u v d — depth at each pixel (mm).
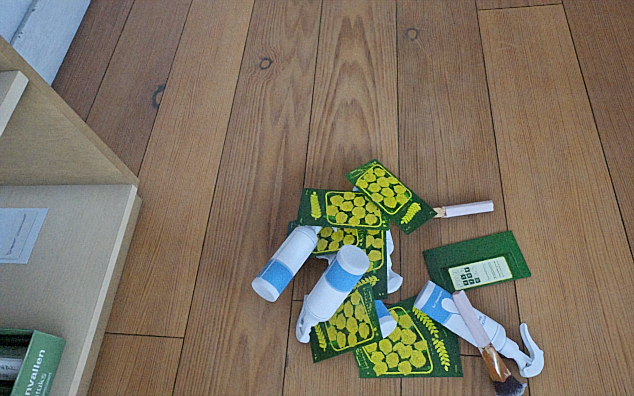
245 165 892
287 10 1095
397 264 742
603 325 646
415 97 902
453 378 647
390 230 773
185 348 735
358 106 915
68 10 1168
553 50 900
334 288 609
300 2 1102
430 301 643
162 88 1038
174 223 855
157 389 710
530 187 767
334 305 630
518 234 732
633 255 685
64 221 792
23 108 631
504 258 714
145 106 1019
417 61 946
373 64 963
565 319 659
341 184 834
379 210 734
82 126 673
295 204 830
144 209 882
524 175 780
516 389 596
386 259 683
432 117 871
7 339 697
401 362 666
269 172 874
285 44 1039
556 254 706
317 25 1051
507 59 909
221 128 948
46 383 641
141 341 753
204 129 955
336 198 758
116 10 1217
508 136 823
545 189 761
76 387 658
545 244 716
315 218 734
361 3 1063
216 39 1088
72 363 663
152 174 921
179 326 755
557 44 906
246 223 828
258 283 670
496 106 859
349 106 919
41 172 797
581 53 885
